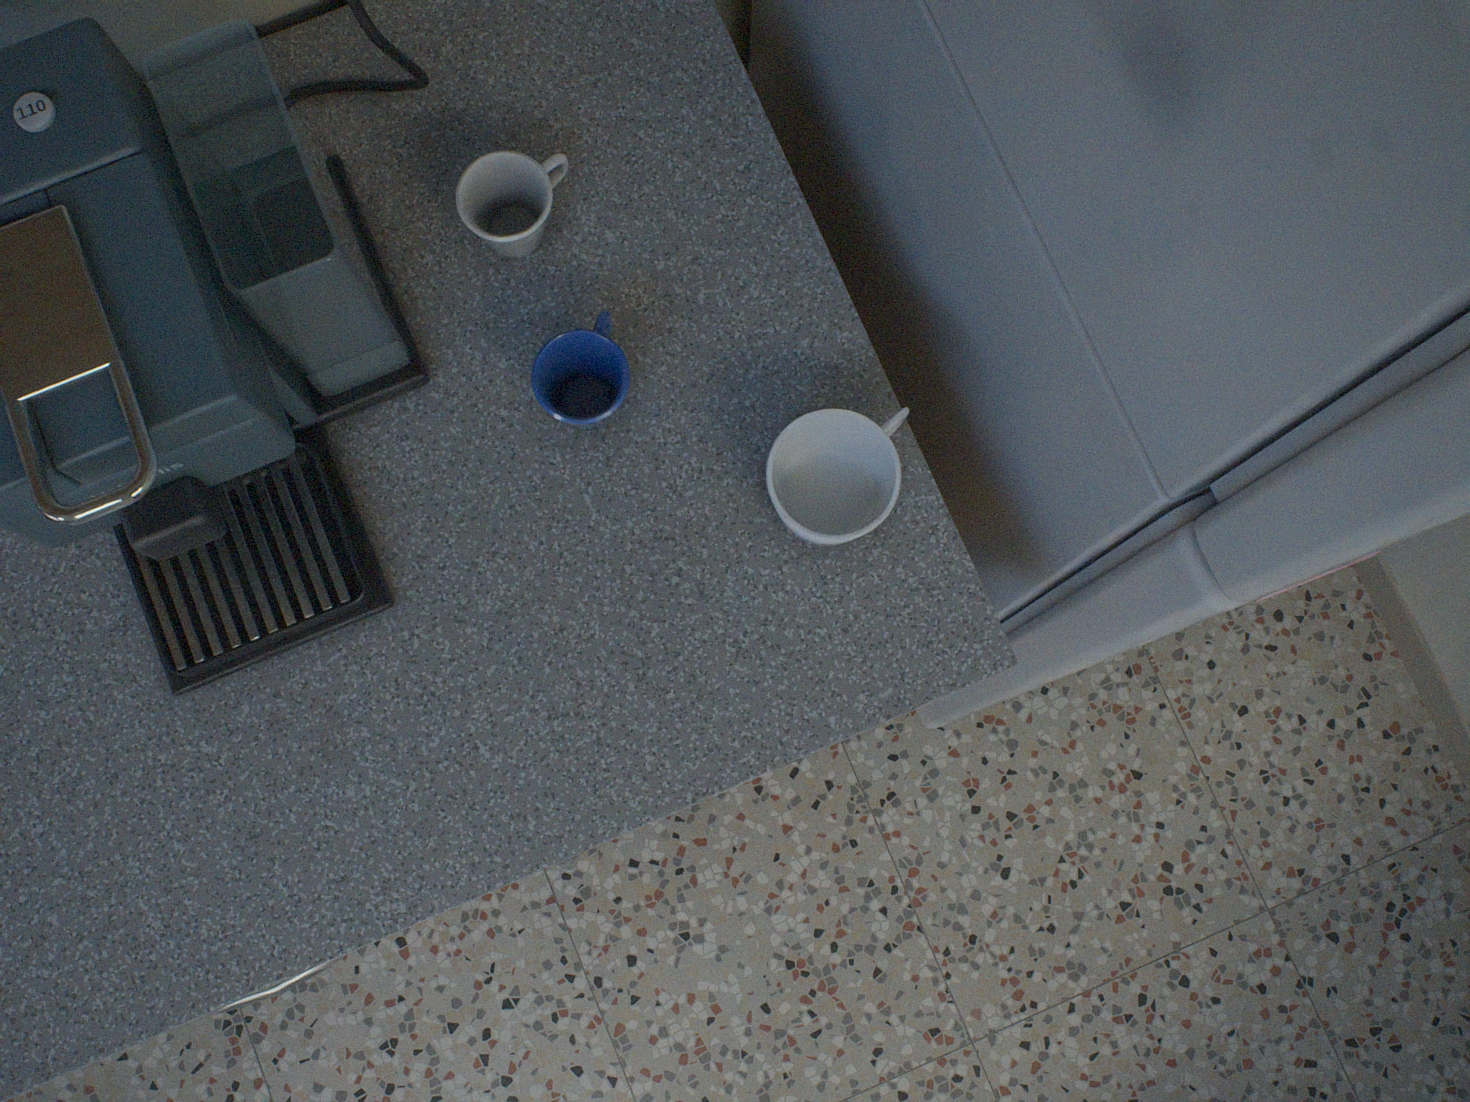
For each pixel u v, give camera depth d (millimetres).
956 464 1148
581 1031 1765
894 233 1058
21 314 714
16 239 721
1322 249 536
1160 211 647
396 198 994
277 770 927
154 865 917
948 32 803
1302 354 579
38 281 717
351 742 930
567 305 981
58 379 708
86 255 729
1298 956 1779
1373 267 510
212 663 910
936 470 1217
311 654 940
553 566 950
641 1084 1754
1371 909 1789
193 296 725
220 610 911
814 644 941
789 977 1775
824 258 986
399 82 988
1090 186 706
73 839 920
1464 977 1775
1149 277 684
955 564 950
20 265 718
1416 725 1828
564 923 1787
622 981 1775
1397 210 484
